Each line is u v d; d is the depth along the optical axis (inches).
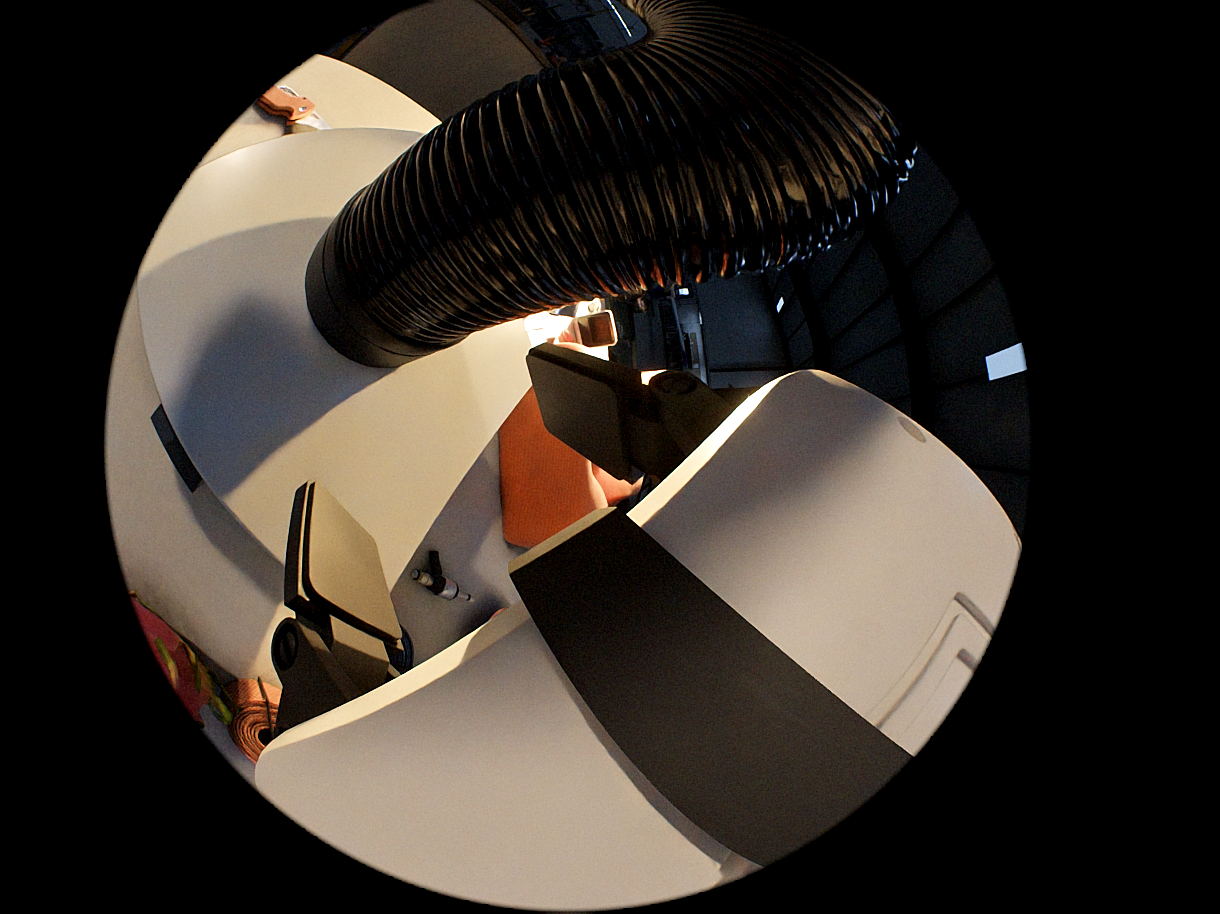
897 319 126.52
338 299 2.35
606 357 30.45
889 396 164.61
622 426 2.51
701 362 574.29
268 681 2.48
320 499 2.04
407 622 7.77
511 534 13.12
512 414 12.98
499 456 13.37
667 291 55.84
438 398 5.18
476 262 2.00
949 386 66.08
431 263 2.07
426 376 4.89
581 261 2.02
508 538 13.18
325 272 2.14
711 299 564.85
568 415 3.16
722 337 560.35
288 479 2.52
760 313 516.30
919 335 94.94
